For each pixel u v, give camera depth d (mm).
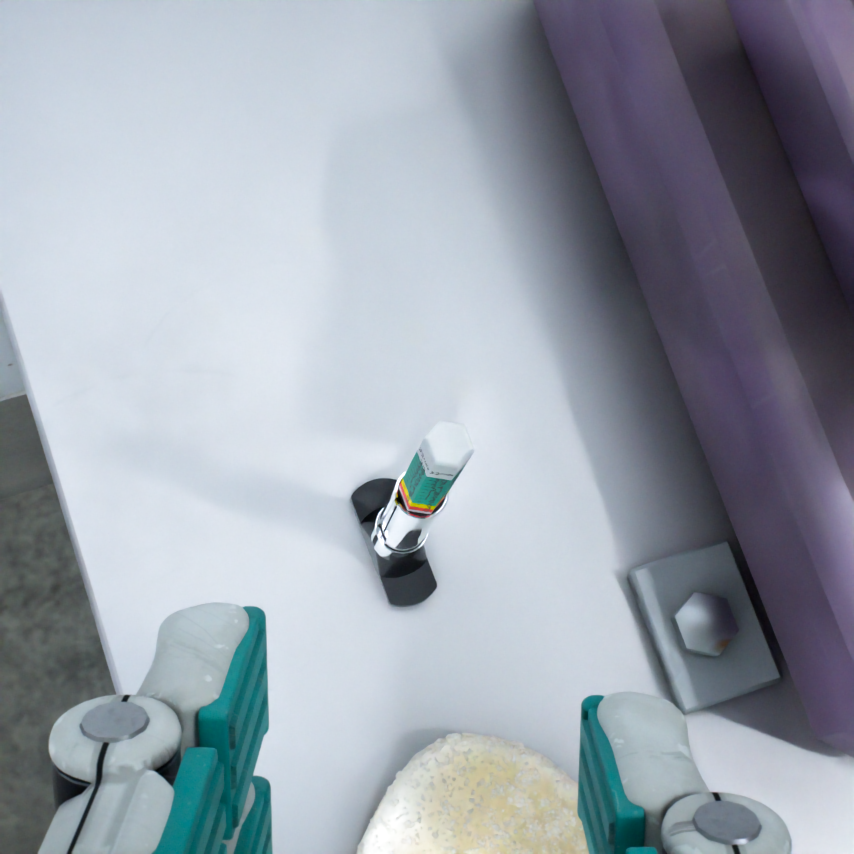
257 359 370
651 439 376
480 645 361
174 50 386
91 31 384
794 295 334
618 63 350
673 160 344
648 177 352
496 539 367
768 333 333
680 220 343
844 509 326
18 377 1009
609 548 369
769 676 361
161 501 361
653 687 363
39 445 1151
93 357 366
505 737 357
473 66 393
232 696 218
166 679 221
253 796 243
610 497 372
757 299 334
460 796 342
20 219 372
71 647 1235
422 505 309
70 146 377
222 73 385
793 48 323
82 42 384
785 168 340
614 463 374
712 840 212
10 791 1207
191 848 194
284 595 359
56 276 370
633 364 380
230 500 362
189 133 381
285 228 378
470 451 281
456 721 356
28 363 365
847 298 331
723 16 346
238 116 383
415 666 358
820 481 328
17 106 378
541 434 373
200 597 357
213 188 379
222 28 388
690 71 343
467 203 385
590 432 375
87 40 384
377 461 368
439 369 374
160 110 382
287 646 356
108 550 357
